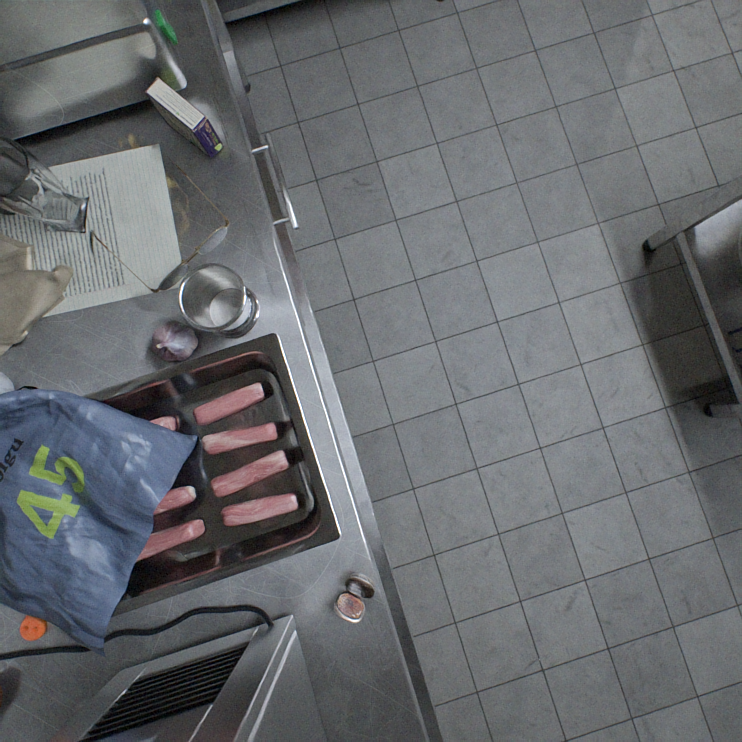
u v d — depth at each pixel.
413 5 1.748
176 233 0.750
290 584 0.704
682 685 1.542
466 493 1.597
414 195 1.686
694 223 1.403
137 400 0.703
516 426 1.615
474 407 1.621
